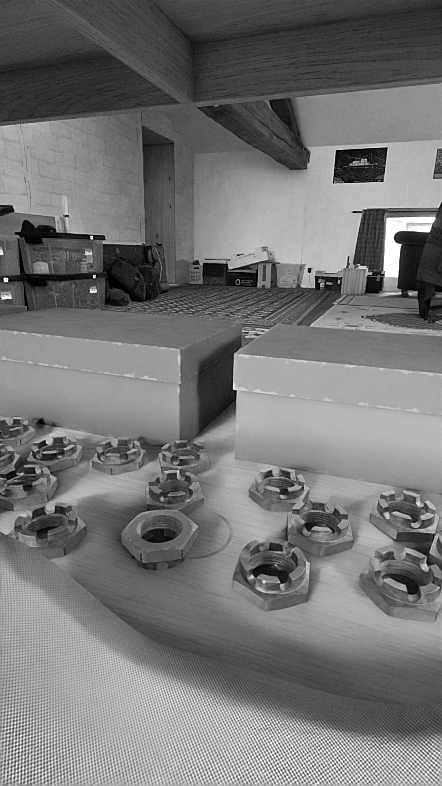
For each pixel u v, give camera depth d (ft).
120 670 0.608
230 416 1.811
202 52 1.956
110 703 0.565
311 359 1.274
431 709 0.571
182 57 1.879
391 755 0.518
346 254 20.142
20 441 1.492
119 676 0.600
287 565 0.935
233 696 0.599
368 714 0.571
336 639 0.778
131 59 1.580
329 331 1.734
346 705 0.594
